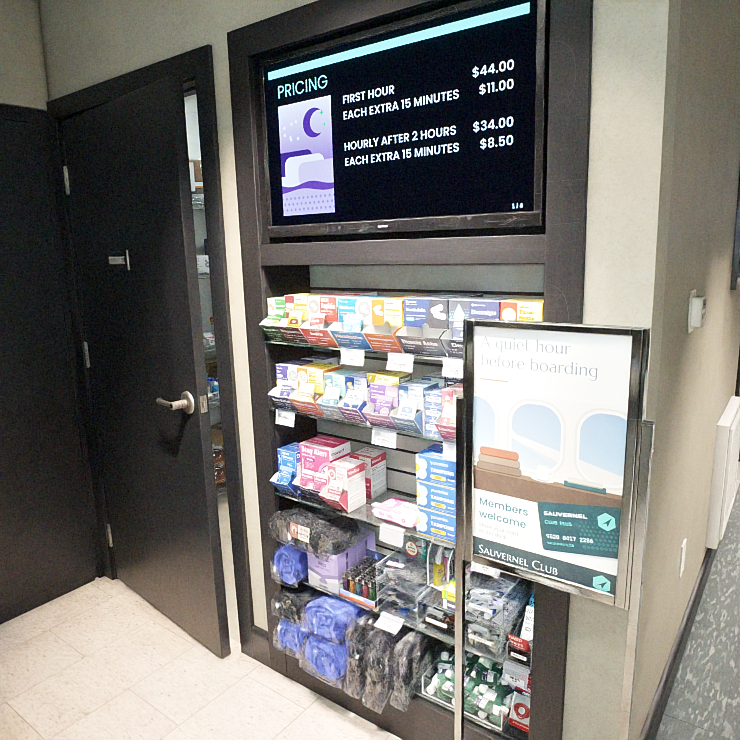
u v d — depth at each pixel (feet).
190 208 6.574
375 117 5.257
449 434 5.276
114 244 7.714
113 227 7.657
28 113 8.109
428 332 5.652
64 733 6.483
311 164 5.775
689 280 5.330
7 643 8.043
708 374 7.080
